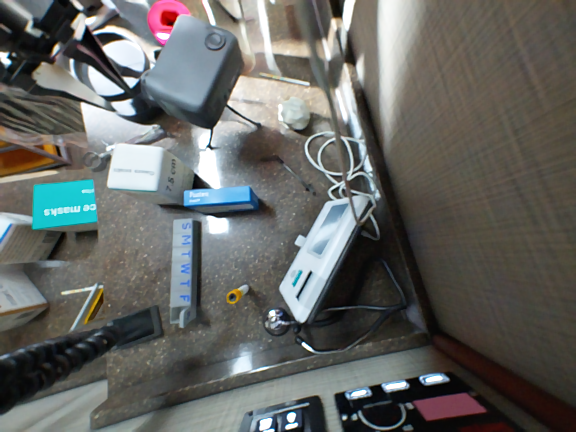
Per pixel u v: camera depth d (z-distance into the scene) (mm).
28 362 211
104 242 417
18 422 423
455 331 287
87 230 596
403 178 317
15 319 536
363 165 400
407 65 260
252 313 387
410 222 325
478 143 194
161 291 399
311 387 283
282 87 451
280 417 236
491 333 232
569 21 135
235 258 403
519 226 178
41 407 455
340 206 319
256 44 467
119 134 449
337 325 378
